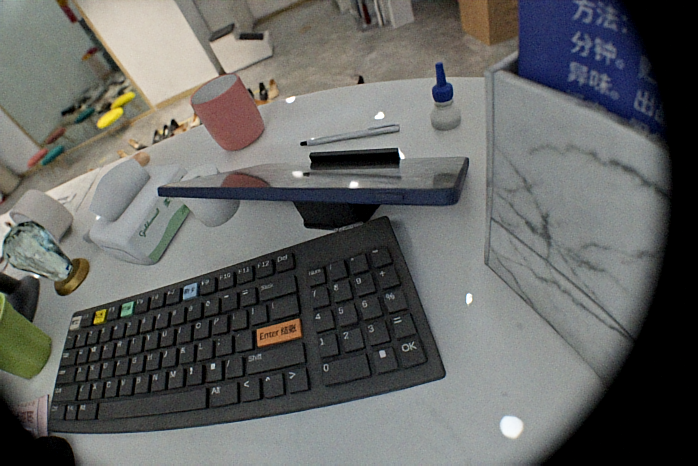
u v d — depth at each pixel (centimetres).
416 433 18.5
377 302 23.8
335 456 19.2
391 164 29.7
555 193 13.4
